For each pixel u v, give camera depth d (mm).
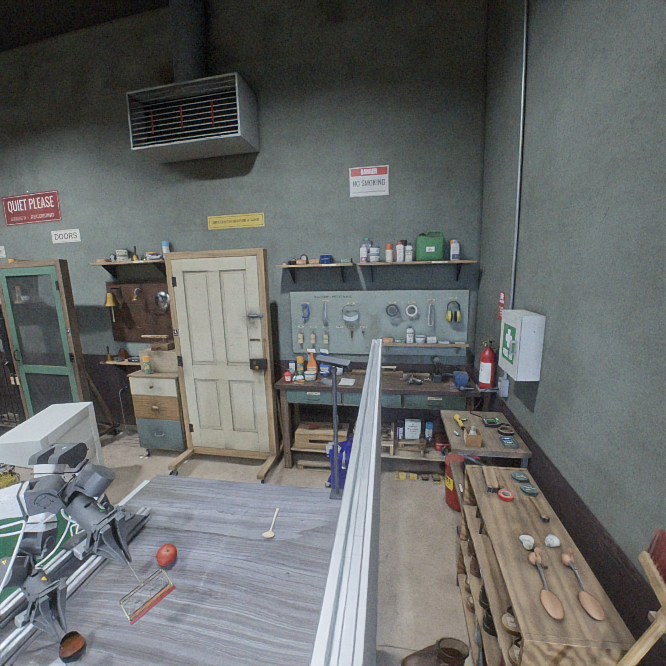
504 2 2135
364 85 2825
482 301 2820
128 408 3981
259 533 1208
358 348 3282
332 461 2723
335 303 3236
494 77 2421
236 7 2883
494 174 2464
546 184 1586
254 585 996
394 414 3360
